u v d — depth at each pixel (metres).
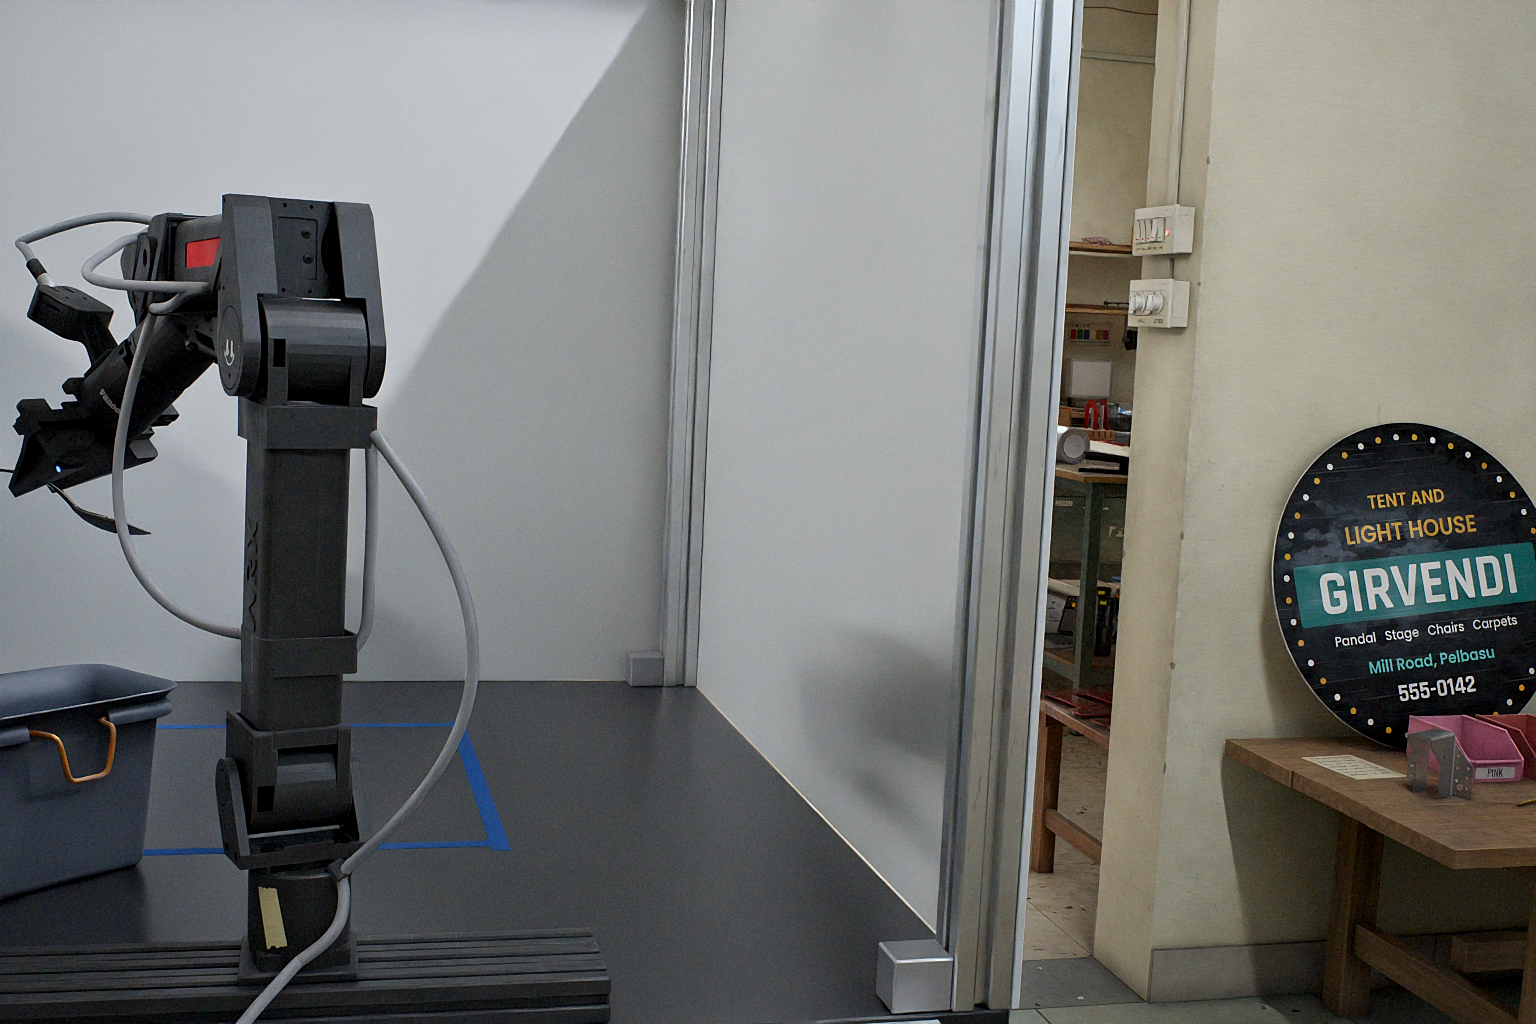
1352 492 3.092
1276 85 3.005
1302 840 3.196
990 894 1.108
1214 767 3.132
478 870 1.341
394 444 1.981
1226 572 3.091
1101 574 8.669
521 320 2.000
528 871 1.345
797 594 1.632
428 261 1.966
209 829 1.410
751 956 1.186
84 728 1.241
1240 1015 3.106
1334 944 3.129
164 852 1.344
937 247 1.273
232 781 1.022
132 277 1.258
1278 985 3.209
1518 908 3.334
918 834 1.290
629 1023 1.062
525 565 2.034
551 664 2.055
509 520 2.023
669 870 1.364
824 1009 1.098
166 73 1.874
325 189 1.929
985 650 1.077
